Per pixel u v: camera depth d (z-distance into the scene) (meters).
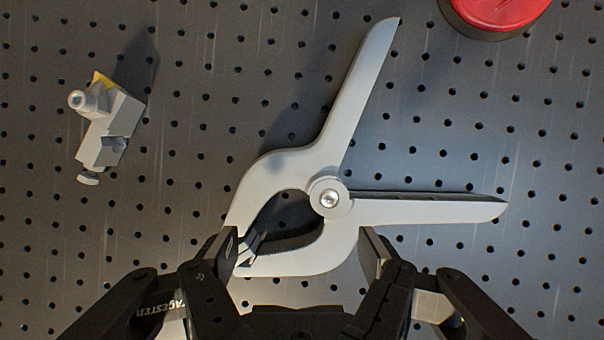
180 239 0.223
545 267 0.212
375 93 0.208
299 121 0.212
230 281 0.224
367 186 0.213
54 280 0.232
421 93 0.207
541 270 0.212
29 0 0.214
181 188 0.220
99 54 0.215
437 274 0.102
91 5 0.212
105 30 0.213
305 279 0.221
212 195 0.219
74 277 0.229
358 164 0.212
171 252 0.224
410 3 0.202
